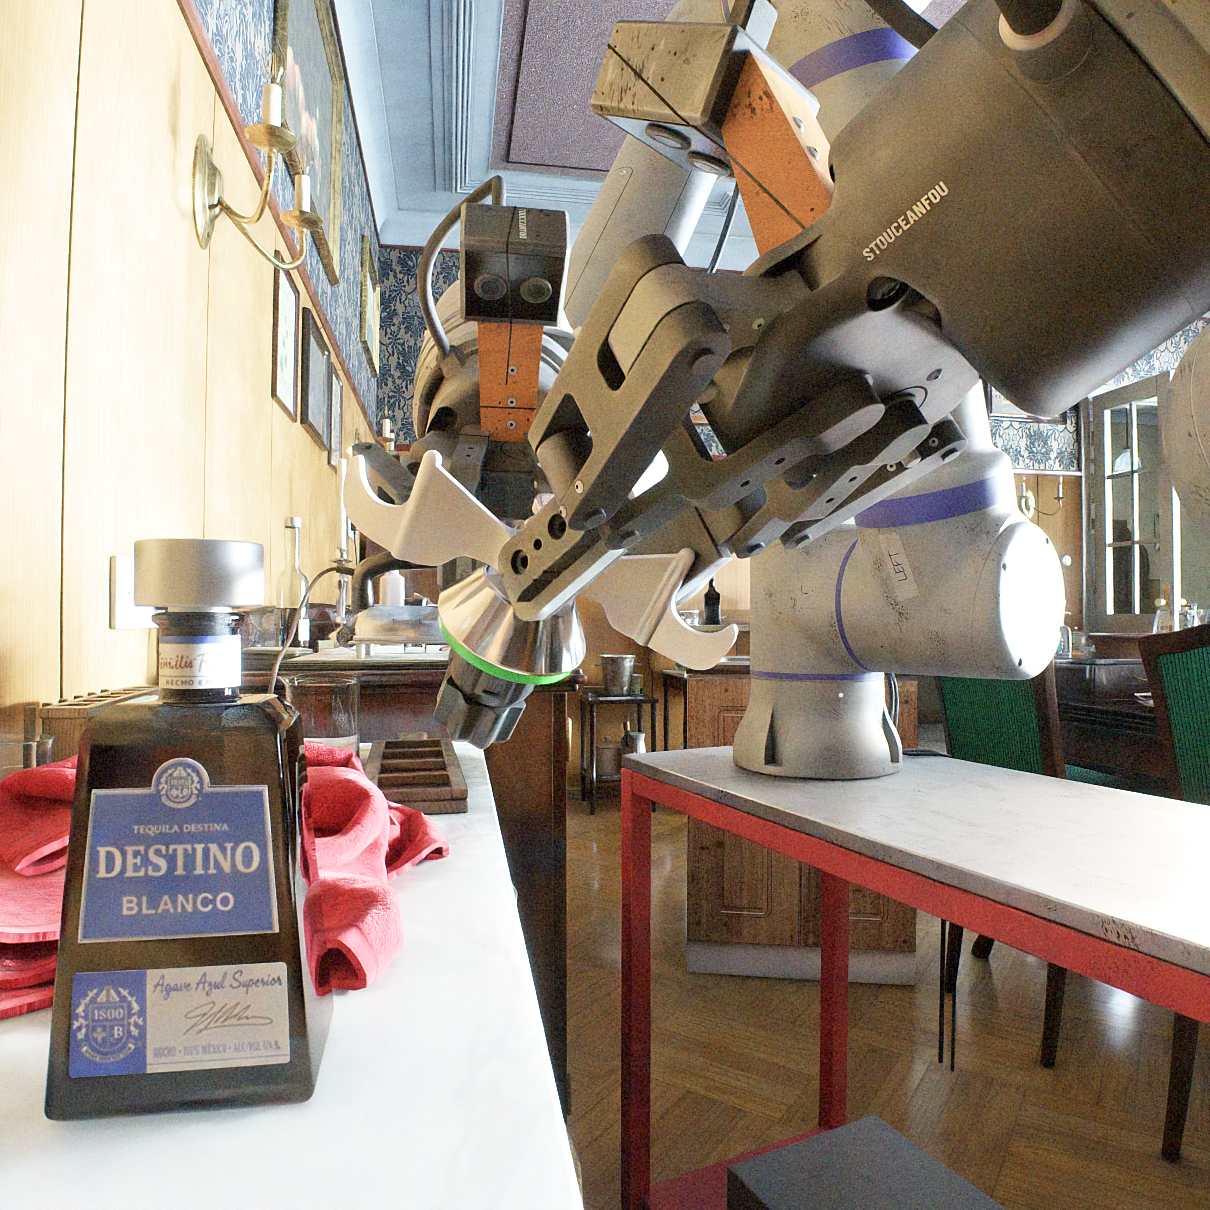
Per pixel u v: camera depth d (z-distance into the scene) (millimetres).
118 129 913
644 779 1017
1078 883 545
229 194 1382
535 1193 216
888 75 709
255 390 1597
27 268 724
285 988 252
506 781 1145
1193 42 112
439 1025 309
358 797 444
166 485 1103
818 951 2181
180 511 1161
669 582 244
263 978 251
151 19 997
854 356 166
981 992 2092
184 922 247
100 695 693
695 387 151
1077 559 4974
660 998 2084
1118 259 133
